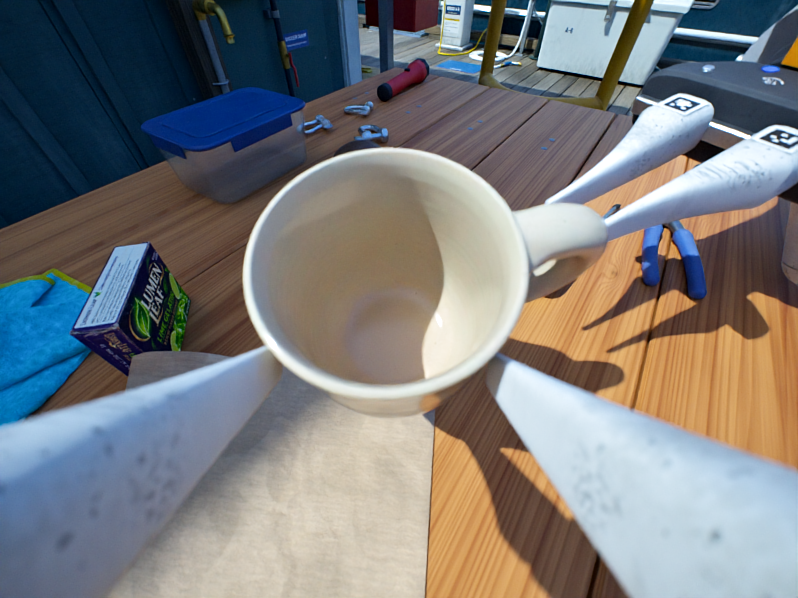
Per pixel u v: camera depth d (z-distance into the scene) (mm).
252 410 89
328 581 177
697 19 3194
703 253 359
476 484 210
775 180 145
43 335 268
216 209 410
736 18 3052
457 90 710
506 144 535
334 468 214
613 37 2942
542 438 73
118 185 448
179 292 289
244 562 182
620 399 248
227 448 222
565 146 532
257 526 193
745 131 168
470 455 221
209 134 363
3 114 910
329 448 223
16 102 908
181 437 58
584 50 3116
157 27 1085
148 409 52
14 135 944
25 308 266
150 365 232
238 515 197
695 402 246
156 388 60
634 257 354
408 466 215
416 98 676
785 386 255
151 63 1129
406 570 180
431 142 539
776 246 368
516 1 3906
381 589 175
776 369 264
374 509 199
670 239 387
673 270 341
